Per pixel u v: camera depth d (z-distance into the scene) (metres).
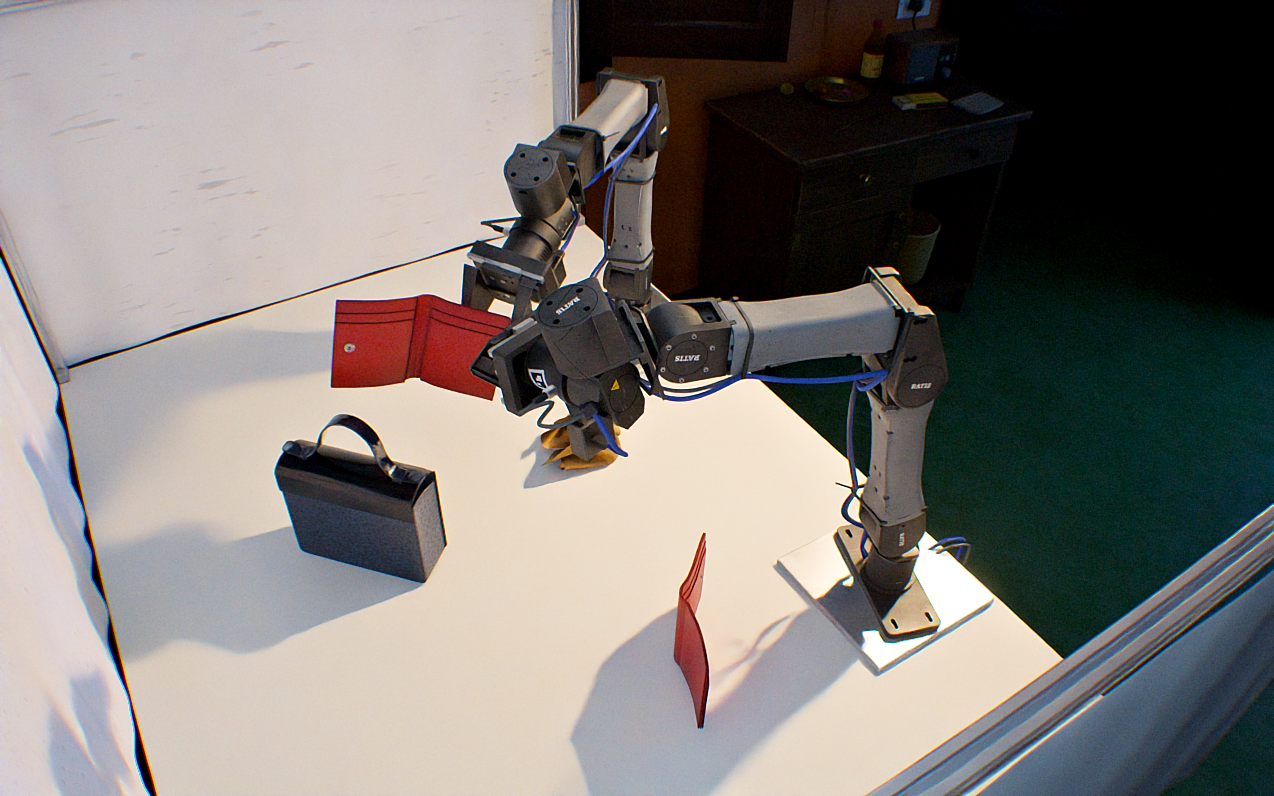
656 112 1.331
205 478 1.357
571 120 1.788
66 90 1.299
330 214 1.656
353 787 1.011
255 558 1.249
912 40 2.775
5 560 0.774
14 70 1.247
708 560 1.279
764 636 1.188
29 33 1.230
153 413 1.459
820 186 2.515
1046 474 2.668
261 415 1.465
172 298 1.585
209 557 1.246
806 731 1.087
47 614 0.857
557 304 0.833
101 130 1.358
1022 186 4.029
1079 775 0.528
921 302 3.109
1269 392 3.000
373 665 1.133
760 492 1.377
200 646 1.138
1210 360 3.122
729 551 1.292
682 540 1.304
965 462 2.695
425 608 1.201
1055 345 3.144
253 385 1.519
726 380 0.905
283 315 1.667
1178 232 3.607
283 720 1.068
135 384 1.511
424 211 1.760
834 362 3.023
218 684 1.099
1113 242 3.701
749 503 1.360
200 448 1.404
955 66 5.112
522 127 1.764
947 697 1.125
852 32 2.838
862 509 1.175
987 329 3.197
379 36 1.519
